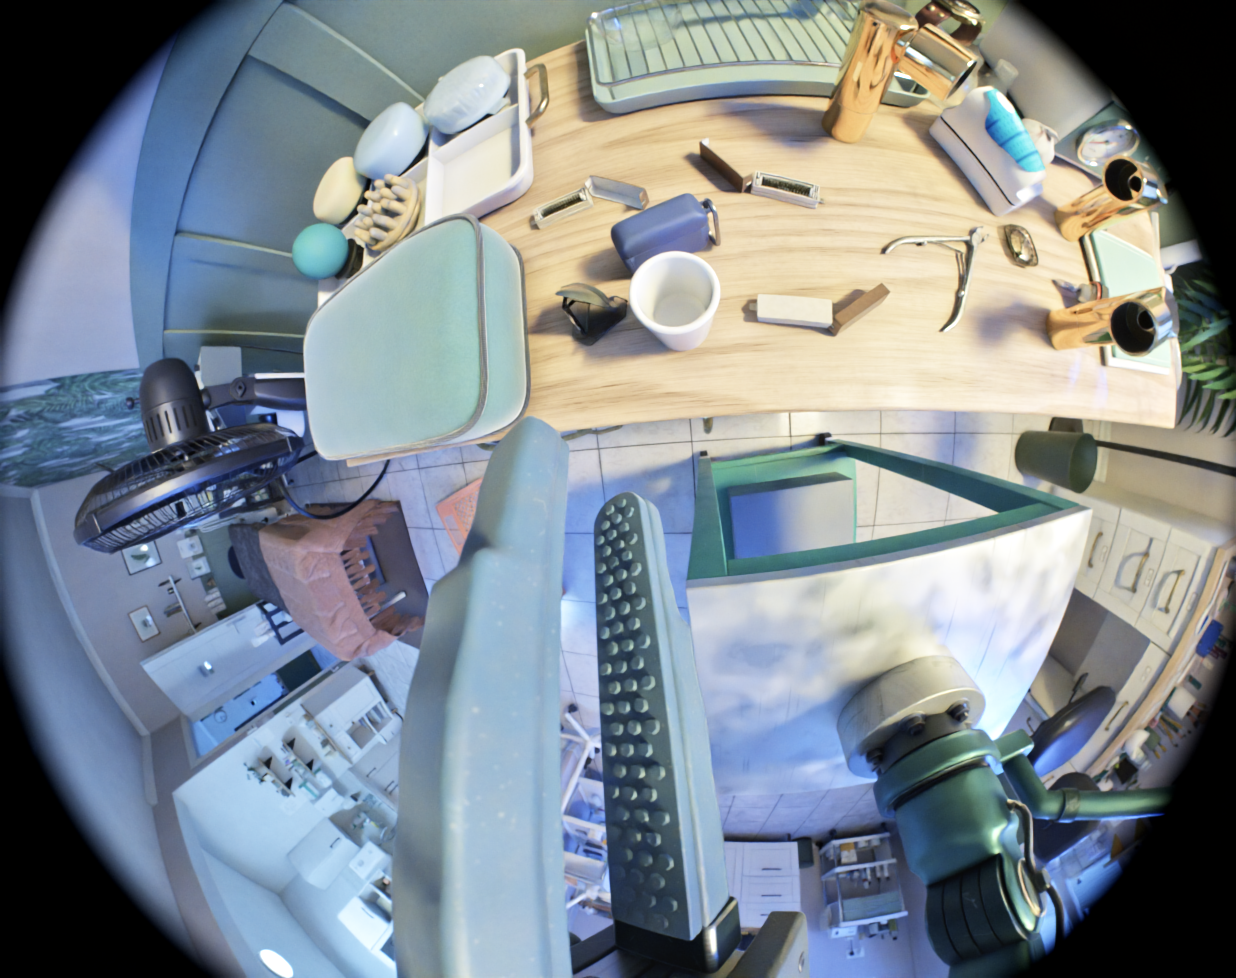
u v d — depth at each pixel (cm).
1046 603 12.0
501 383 19.1
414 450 29.4
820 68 8.4
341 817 151.5
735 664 22.9
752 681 22.8
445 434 19.6
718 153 14.7
